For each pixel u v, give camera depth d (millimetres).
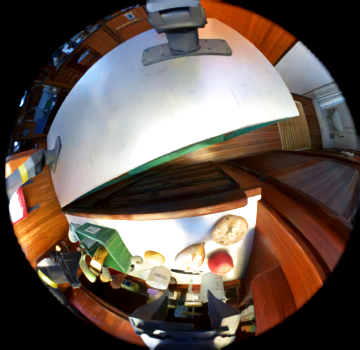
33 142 954
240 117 159
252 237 242
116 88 173
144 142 192
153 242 289
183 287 320
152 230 277
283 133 891
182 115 173
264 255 160
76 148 224
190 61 143
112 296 331
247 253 257
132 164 204
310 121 718
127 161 205
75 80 892
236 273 286
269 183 290
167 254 294
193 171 668
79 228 276
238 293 213
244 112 156
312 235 64
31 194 158
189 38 86
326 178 131
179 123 177
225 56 127
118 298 331
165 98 169
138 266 347
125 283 346
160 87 165
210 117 167
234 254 262
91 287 281
